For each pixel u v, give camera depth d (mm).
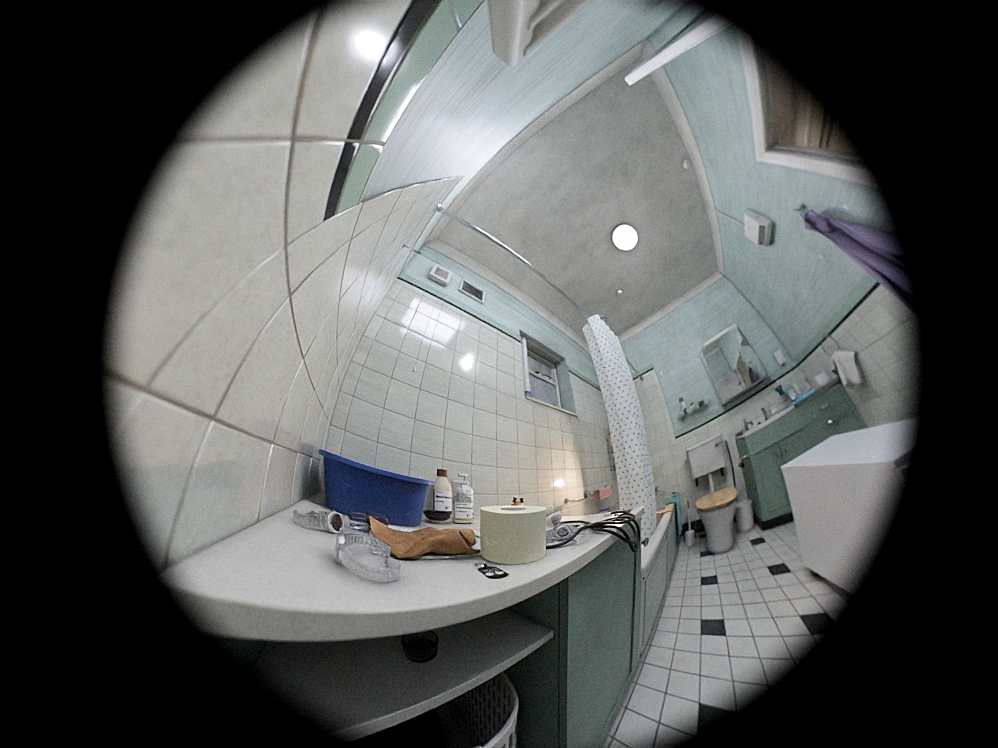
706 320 1545
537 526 242
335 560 83
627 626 153
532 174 992
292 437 189
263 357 91
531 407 1397
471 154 427
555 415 1544
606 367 1111
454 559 202
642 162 712
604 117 470
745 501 560
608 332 1281
